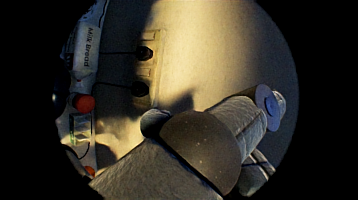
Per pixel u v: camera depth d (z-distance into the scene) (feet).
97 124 1.633
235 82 0.962
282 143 0.838
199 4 1.016
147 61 1.139
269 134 0.882
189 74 1.098
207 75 1.041
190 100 1.110
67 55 0.970
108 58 1.464
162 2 1.147
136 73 1.154
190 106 1.114
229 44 0.956
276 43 0.815
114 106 1.470
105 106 1.535
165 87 1.195
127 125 1.410
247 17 0.880
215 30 0.987
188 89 1.110
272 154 0.873
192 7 1.041
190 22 1.060
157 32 1.086
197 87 1.079
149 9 1.207
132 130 1.387
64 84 0.973
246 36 0.901
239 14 0.902
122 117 1.431
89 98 1.181
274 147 0.867
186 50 1.093
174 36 1.126
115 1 1.392
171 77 1.164
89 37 1.040
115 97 1.453
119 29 1.374
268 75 0.864
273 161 0.867
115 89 1.445
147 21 1.224
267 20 0.818
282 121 0.838
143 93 1.102
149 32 1.117
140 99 1.201
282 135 0.839
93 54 1.133
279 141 0.849
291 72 0.786
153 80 1.132
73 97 1.103
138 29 1.271
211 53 1.016
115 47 1.410
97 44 1.151
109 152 1.583
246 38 0.903
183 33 1.092
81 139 1.247
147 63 1.140
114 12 1.400
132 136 1.394
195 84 1.084
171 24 1.128
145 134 0.196
